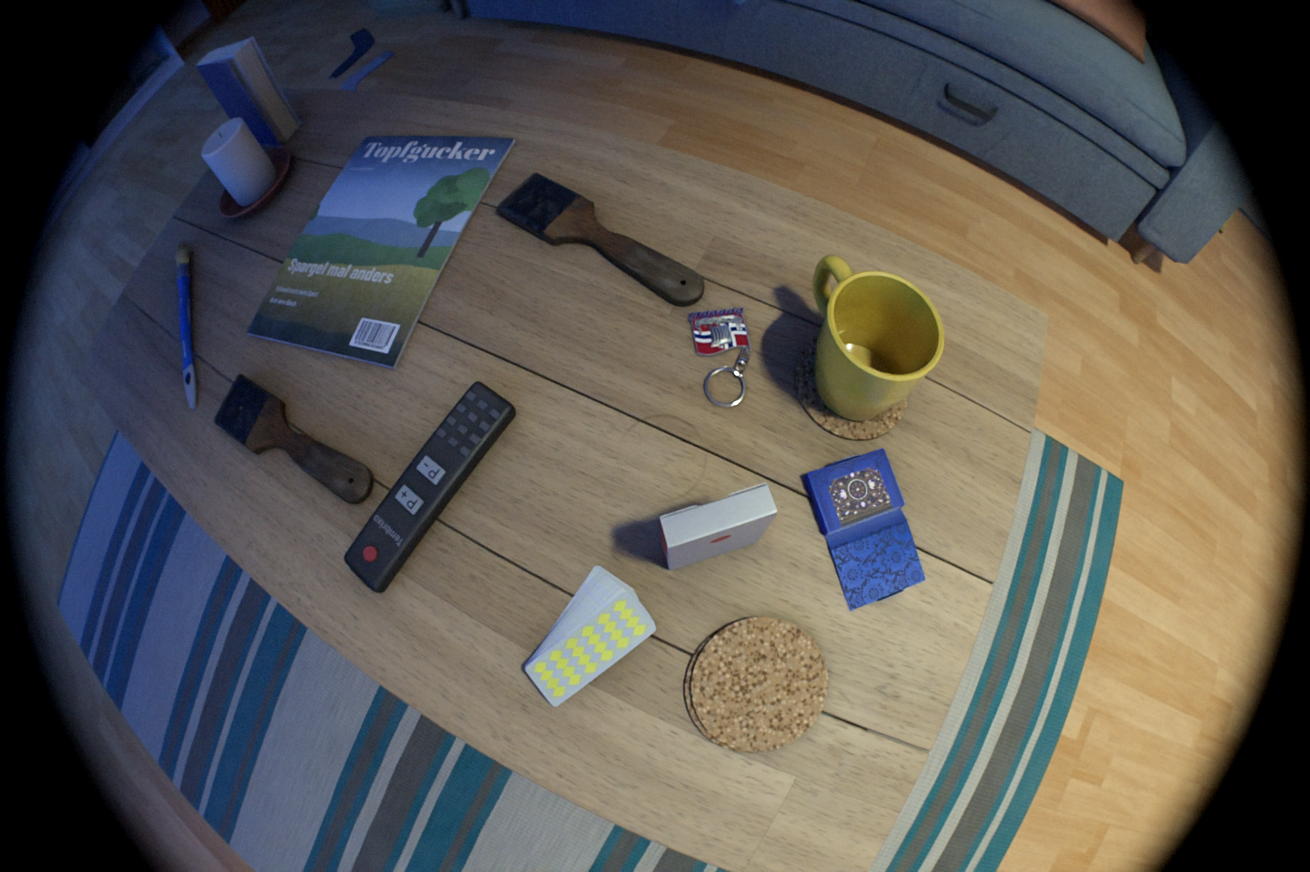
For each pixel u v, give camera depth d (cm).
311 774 76.1
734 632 39.3
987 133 99.5
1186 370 94.1
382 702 80.6
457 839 73.2
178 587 86.9
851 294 39.7
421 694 39.2
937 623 39.4
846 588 40.5
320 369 48.4
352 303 49.9
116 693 78.8
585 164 54.4
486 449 44.2
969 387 45.2
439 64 132.0
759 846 34.8
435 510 42.3
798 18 98.7
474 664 39.9
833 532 41.8
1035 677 77.0
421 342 48.6
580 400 46.1
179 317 50.7
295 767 76.4
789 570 41.3
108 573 87.8
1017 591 81.8
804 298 48.3
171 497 93.1
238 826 71.5
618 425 45.3
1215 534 81.6
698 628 40.3
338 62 140.1
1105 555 82.3
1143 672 75.0
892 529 41.4
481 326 48.7
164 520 91.5
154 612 85.1
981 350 46.3
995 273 102.2
